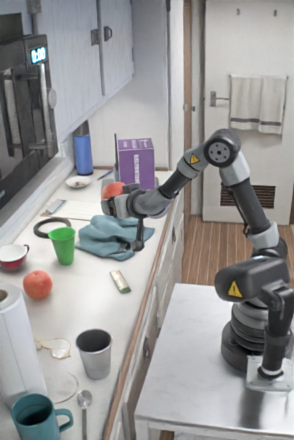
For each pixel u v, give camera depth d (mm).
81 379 963
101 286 1280
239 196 878
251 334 962
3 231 686
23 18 838
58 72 1012
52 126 895
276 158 3180
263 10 2714
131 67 1791
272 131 3017
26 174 787
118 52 1562
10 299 779
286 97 2962
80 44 1149
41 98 741
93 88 1296
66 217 1666
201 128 3276
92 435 828
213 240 3255
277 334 538
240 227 3419
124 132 2035
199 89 3141
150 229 1547
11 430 833
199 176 3459
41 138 843
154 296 1353
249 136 3134
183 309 1217
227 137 826
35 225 1588
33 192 796
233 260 3011
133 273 1336
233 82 2903
